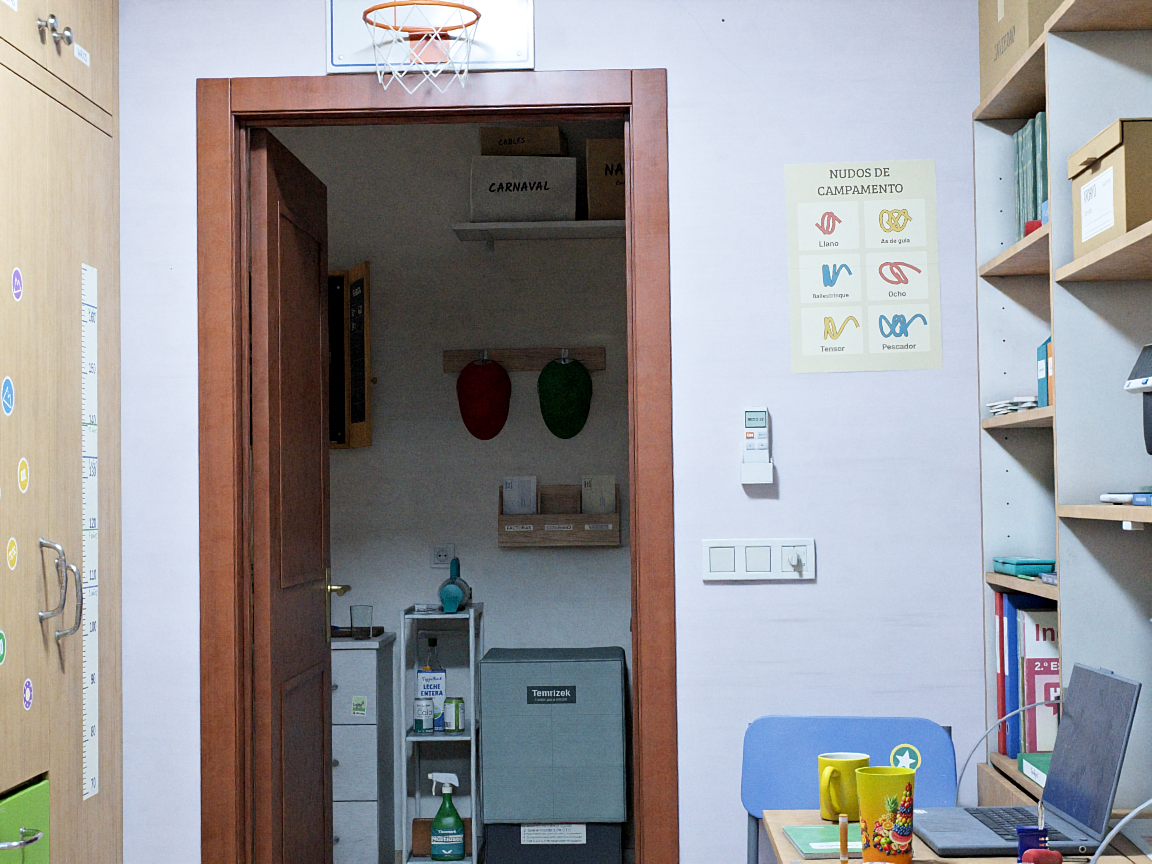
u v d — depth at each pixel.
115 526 3.877
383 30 3.940
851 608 3.874
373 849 6.074
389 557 6.519
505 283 6.538
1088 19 3.044
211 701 3.907
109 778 3.807
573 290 6.529
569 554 6.496
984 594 3.833
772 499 3.888
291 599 4.295
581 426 6.500
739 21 3.927
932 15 3.912
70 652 3.560
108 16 3.884
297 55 3.959
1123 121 2.762
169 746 3.916
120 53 3.973
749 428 3.873
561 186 6.273
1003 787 3.553
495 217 6.267
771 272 3.905
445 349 6.538
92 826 3.685
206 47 3.966
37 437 3.384
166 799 3.912
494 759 6.045
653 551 3.885
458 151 6.561
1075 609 3.090
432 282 6.548
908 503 3.878
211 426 3.928
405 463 6.529
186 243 3.953
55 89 3.524
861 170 3.905
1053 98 3.121
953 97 3.905
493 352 6.512
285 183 4.299
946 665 3.863
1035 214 3.656
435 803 6.482
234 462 3.931
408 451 6.530
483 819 6.038
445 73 3.937
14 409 3.262
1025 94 3.622
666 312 3.901
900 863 2.621
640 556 3.885
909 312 3.891
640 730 3.880
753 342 3.902
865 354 3.891
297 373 4.414
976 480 3.875
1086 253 2.990
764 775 3.794
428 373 6.537
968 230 3.894
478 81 3.933
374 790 6.081
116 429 3.895
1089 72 3.121
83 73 3.701
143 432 3.942
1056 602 3.732
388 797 6.334
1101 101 3.118
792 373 3.896
